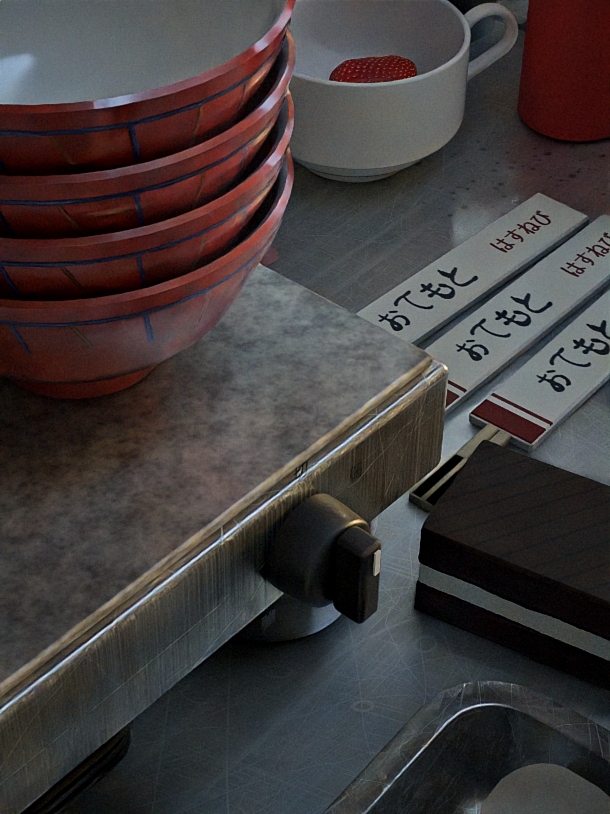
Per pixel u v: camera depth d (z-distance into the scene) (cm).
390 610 60.4
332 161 77.6
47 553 44.2
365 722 56.6
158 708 57.0
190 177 41.2
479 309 72.9
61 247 40.8
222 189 43.3
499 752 53.6
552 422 67.4
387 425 49.5
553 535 57.5
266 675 58.1
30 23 48.5
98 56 48.6
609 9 79.3
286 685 57.8
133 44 48.5
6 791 42.3
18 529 44.9
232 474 46.6
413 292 73.7
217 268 43.3
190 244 42.5
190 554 44.8
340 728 56.4
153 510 45.5
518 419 67.5
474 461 60.2
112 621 43.0
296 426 48.1
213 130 41.8
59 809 51.4
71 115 38.5
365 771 50.8
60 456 47.1
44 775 43.4
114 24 48.6
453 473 65.2
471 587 58.2
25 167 40.0
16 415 48.3
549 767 50.8
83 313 42.2
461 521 57.9
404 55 84.3
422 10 82.3
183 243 42.3
